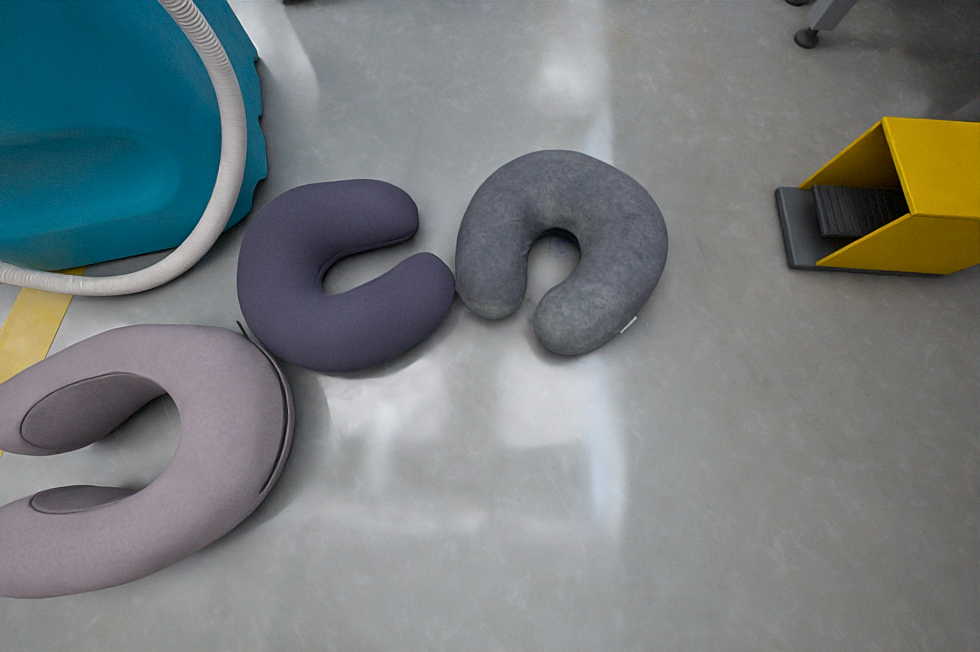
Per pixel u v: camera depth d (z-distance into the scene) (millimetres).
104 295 482
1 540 320
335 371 440
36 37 292
